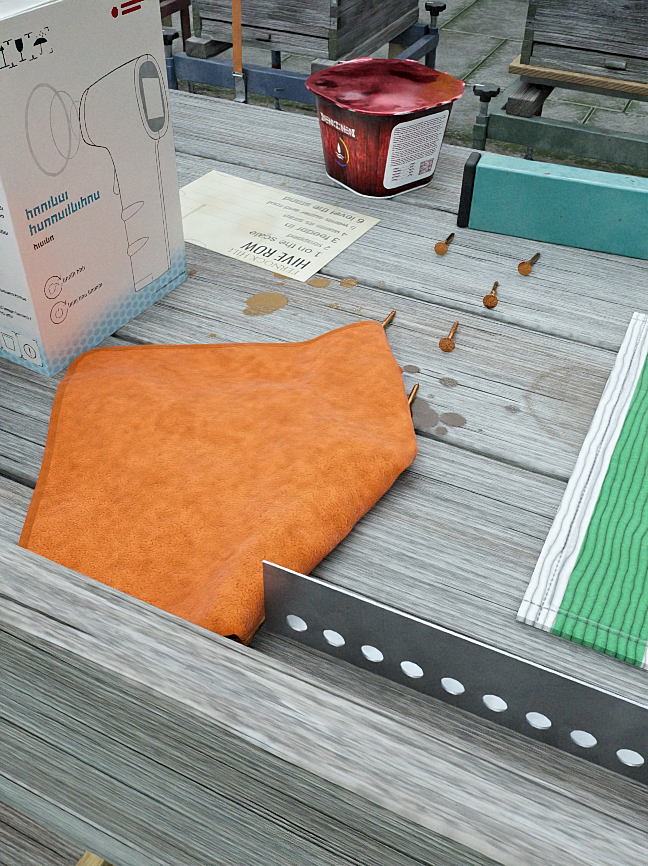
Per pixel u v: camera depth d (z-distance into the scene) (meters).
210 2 2.133
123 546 0.368
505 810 0.178
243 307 0.522
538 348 0.492
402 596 0.356
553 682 0.284
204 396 0.442
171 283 0.532
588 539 0.376
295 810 0.201
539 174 0.560
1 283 0.438
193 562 0.354
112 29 0.417
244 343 0.487
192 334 0.499
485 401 0.455
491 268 0.560
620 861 0.170
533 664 0.283
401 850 0.188
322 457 0.386
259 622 0.340
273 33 2.112
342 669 0.329
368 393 0.433
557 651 0.336
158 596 0.347
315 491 0.373
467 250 0.578
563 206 0.567
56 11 0.384
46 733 0.249
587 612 0.346
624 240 0.566
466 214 0.594
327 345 0.474
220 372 0.468
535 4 1.803
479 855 0.173
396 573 0.365
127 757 0.231
